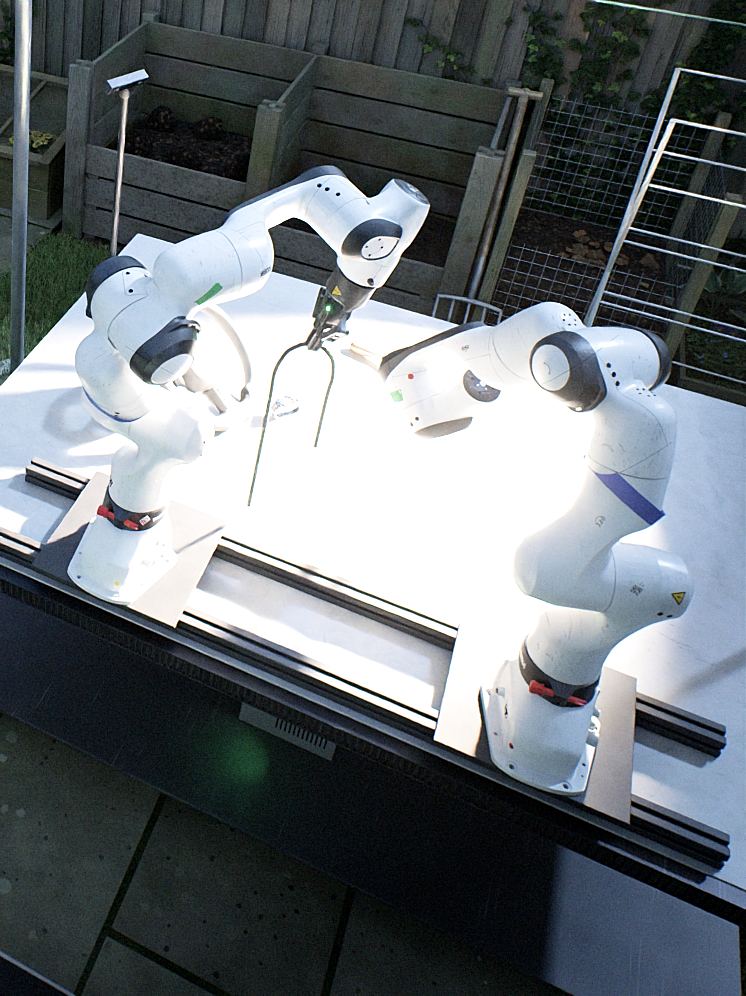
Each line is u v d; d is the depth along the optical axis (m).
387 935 2.245
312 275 4.220
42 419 2.421
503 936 2.034
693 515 2.226
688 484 2.305
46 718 2.398
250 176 4.100
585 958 2.005
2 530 2.078
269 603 1.996
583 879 2.130
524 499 2.251
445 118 4.372
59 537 2.059
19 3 3.032
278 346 2.687
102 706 2.428
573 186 4.356
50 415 2.434
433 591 2.032
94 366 1.621
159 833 2.415
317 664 1.838
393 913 2.283
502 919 2.060
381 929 2.255
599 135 4.212
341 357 2.656
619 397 1.511
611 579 1.541
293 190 1.710
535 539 1.589
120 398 1.664
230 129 4.849
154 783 2.275
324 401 1.965
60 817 2.439
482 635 1.893
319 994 2.145
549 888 2.113
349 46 4.497
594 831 1.644
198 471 2.292
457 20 4.258
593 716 1.750
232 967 2.183
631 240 4.185
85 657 2.539
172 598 1.942
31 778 2.518
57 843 2.388
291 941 2.229
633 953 2.015
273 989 2.150
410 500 2.238
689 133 4.043
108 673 2.503
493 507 2.228
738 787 1.711
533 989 2.165
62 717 2.402
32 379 2.543
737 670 1.901
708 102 3.963
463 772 1.721
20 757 2.562
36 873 2.331
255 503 2.216
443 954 2.216
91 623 1.971
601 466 1.522
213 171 4.469
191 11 4.758
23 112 3.214
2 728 2.626
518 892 2.104
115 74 4.587
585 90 4.136
